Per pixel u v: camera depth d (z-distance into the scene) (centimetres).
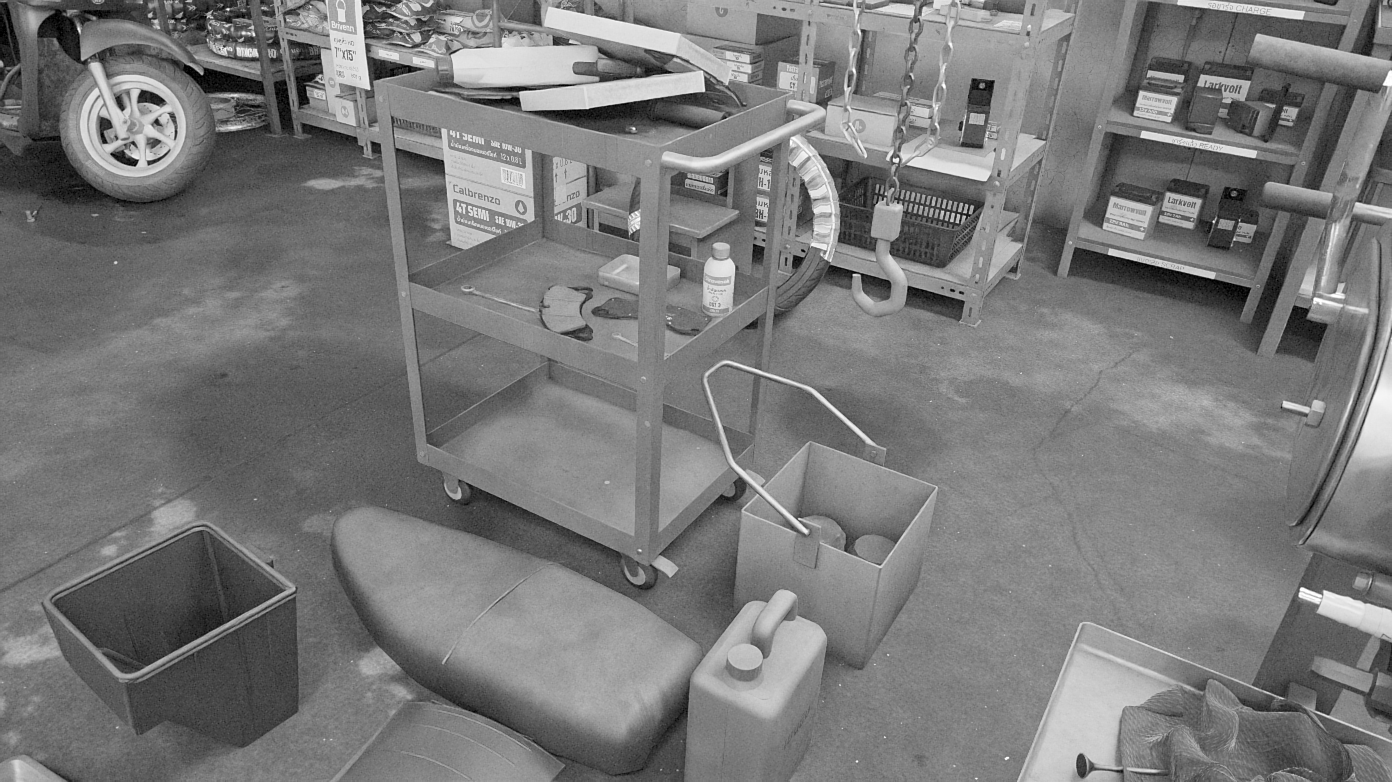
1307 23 286.2
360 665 157.4
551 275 186.0
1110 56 317.0
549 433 200.2
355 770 136.9
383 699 151.7
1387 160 273.3
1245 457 223.3
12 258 284.8
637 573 172.7
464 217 298.5
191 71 482.9
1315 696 92.6
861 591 154.4
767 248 175.1
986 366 255.4
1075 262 320.6
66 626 127.1
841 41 362.1
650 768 143.0
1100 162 331.8
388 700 151.5
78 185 338.9
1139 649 93.3
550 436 199.2
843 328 270.7
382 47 353.0
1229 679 89.6
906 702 156.1
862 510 180.2
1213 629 173.9
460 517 191.2
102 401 221.1
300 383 231.9
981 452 219.9
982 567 185.6
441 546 168.3
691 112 153.6
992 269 282.1
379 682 154.5
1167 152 319.7
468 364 243.5
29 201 323.9
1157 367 259.4
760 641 129.6
